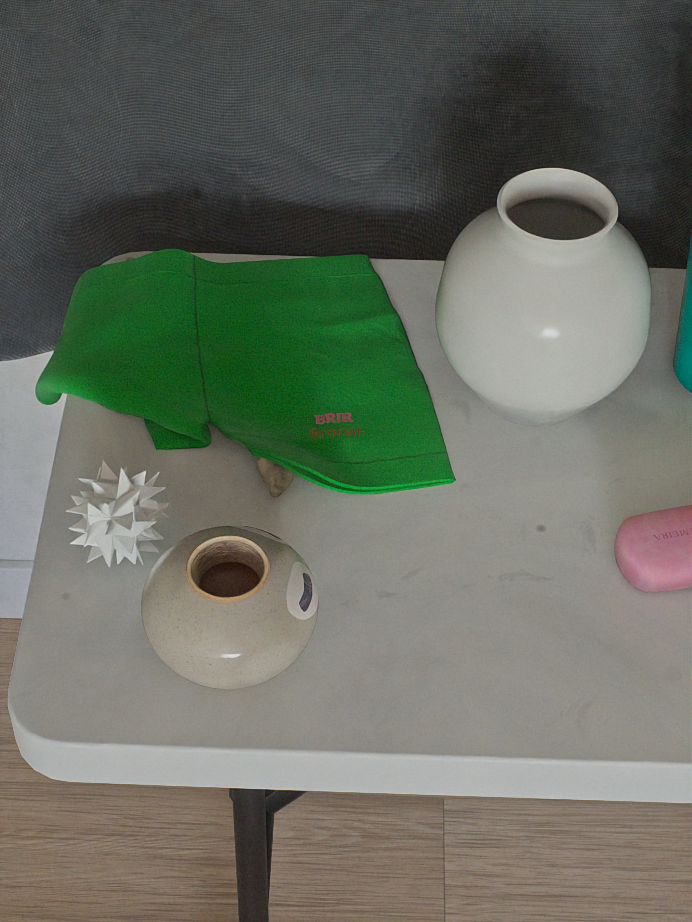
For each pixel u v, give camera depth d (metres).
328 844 1.768
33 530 1.862
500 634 1.068
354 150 1.329
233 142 1.342
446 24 1.251
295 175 1.359
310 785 1.033
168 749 1.008
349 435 1.177
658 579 1.075
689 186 1.348
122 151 1.345
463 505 1.141
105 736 1.011
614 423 1.196
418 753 1.007
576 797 1.034
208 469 1.160
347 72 1.275
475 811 1.798
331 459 1.159
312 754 1.007
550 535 1.125
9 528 1.861
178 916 1.709
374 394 1.205
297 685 1.039
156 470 1.158
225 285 1.282
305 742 1.011
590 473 1.163
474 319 1.106
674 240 1.390
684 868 1.756
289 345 1.238
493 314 1.095
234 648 0.980
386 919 1.711
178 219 1.393
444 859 1.759
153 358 1.211
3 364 1.669
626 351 1.118
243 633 0.981
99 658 1.050
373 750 1.008
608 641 1.066
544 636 1.068
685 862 1.760
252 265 1.298
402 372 1.220
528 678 1.045
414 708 1.029
